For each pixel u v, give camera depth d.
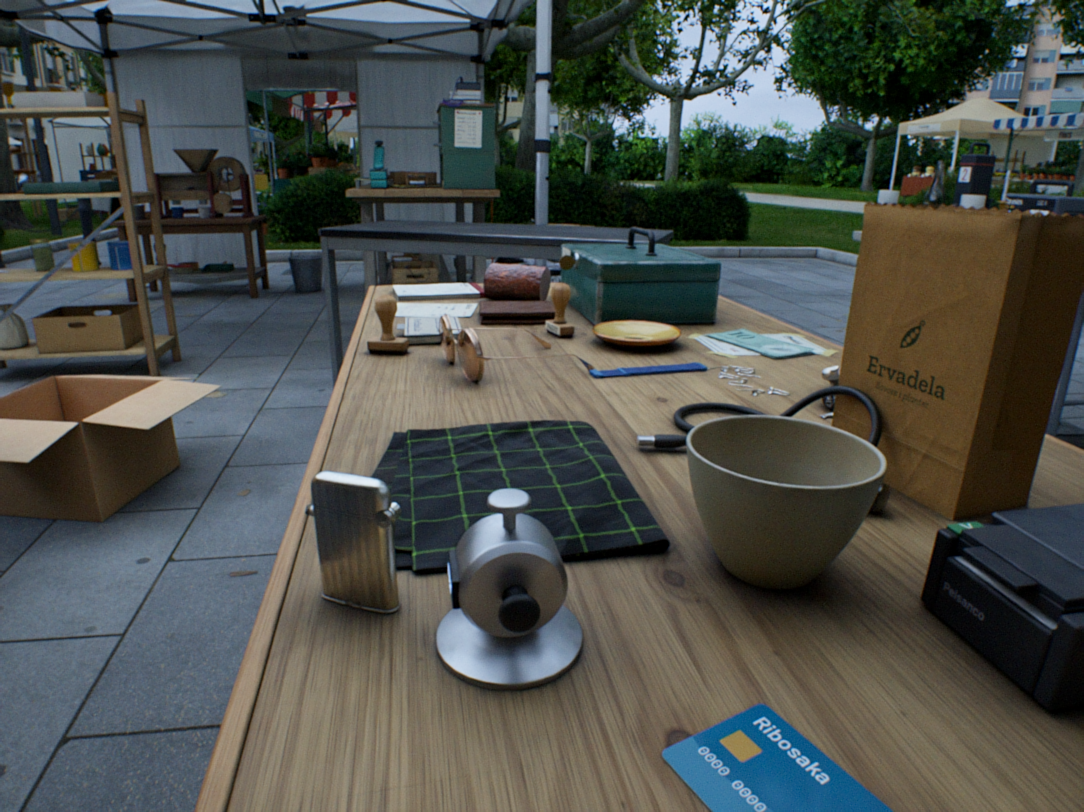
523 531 0.291
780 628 0.322
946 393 0.421
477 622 0.287
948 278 0.412
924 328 0.433
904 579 0.361
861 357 0.489
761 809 0.226
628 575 0.365
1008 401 0.421
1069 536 0.305
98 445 1.864
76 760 1.111
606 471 0.455
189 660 1.363
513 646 0.294
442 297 1.139
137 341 3.315
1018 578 0.277
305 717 0.265
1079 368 3.637
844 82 27.923
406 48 5.571
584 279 1.001
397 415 0.598
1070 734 0.256
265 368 3.408
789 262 7.936
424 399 0.641
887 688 0.283
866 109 27.125
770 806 0.227
